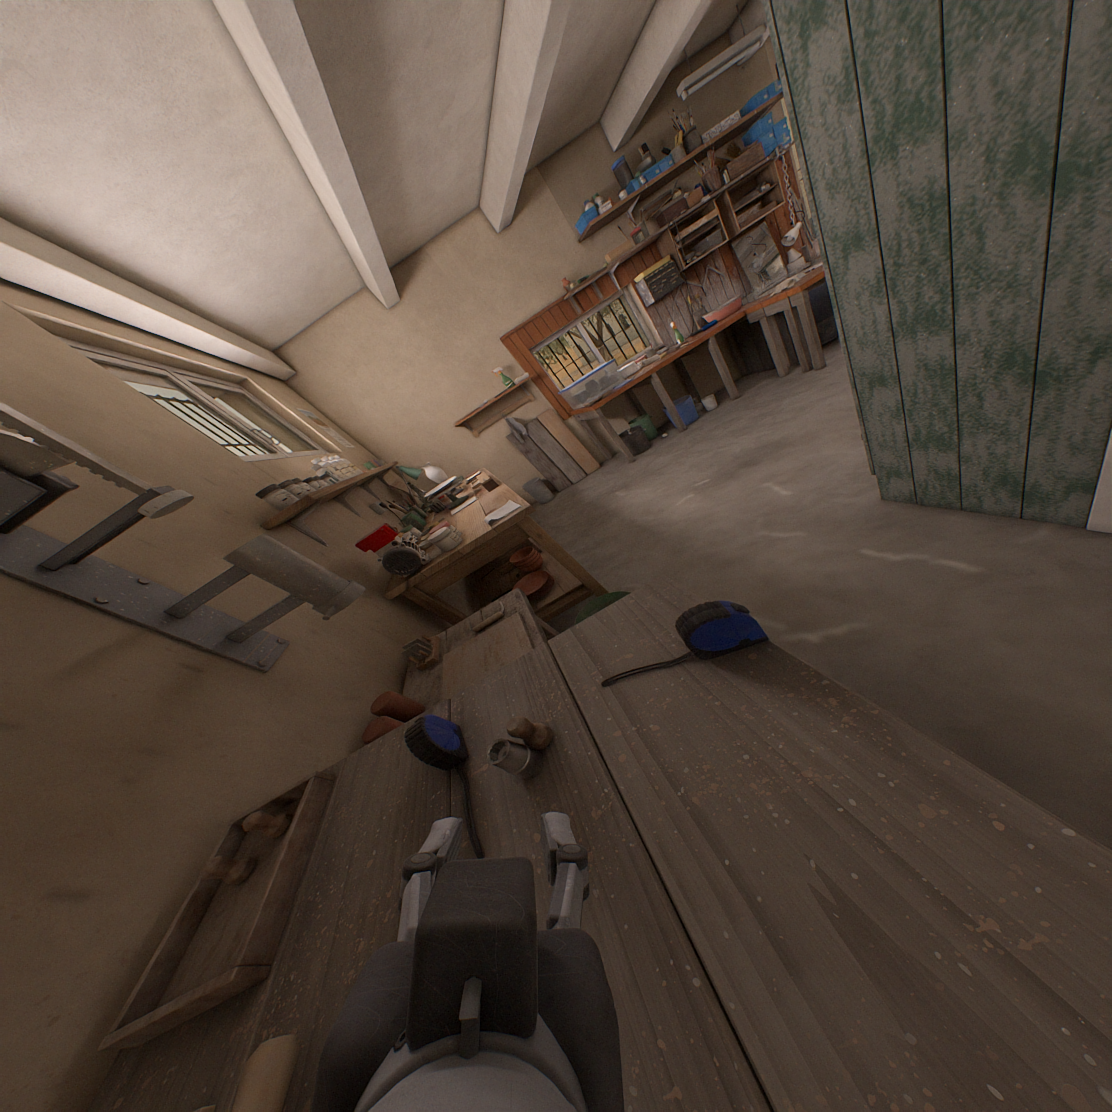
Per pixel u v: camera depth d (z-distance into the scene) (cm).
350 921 29.0
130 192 123.9
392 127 160.8
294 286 221.2
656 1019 17.0
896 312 87.0
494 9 140.0
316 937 29.5
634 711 31.0
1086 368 70.9
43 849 36.4
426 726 36.3
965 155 62.0
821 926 16.7
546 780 30.1
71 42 87.6
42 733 42.6
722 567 152.9
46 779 40.1
